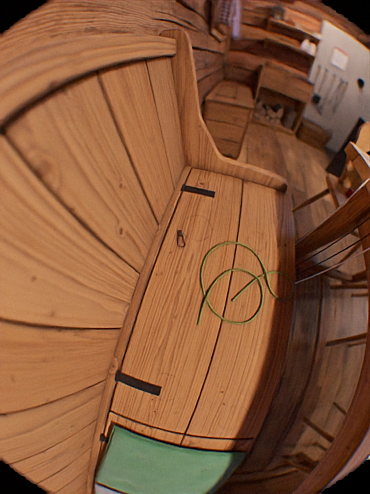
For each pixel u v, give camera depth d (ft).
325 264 2.886
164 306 1.199
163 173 1.303
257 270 1.317
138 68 0.536
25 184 0.317
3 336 0.257
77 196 0.548
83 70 0.263
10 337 0.285
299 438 1.197
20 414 0.180
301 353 2.154
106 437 0.648
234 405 0.847
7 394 0.178
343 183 1.929
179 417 0.812
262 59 3.265
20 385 0.258
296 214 3.435
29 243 0.378
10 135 0.204
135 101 0.660
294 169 4.227
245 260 1.355
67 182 0.480
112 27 0.250
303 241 1.912
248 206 1.601
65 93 0.297
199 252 1.386
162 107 0.944
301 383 1.880
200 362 1.020
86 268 0.683
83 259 0.655
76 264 0.616
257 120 5.302
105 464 0.414
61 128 0.363
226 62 3.643
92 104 0.431
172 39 0.525
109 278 0.882
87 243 0.665
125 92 0.560
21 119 0.210
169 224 1.508
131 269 1.130
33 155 0.309
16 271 0.335
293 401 1.726
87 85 0.356
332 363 1.942
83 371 0.668
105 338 0.897
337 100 3.102
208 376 0.970
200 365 1.009
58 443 0.274
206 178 1.762
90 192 0.612
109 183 0.716
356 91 2.009
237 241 1.434
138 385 0.924
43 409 0.315
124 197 0.870
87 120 0.451
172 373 0.982
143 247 1.255
